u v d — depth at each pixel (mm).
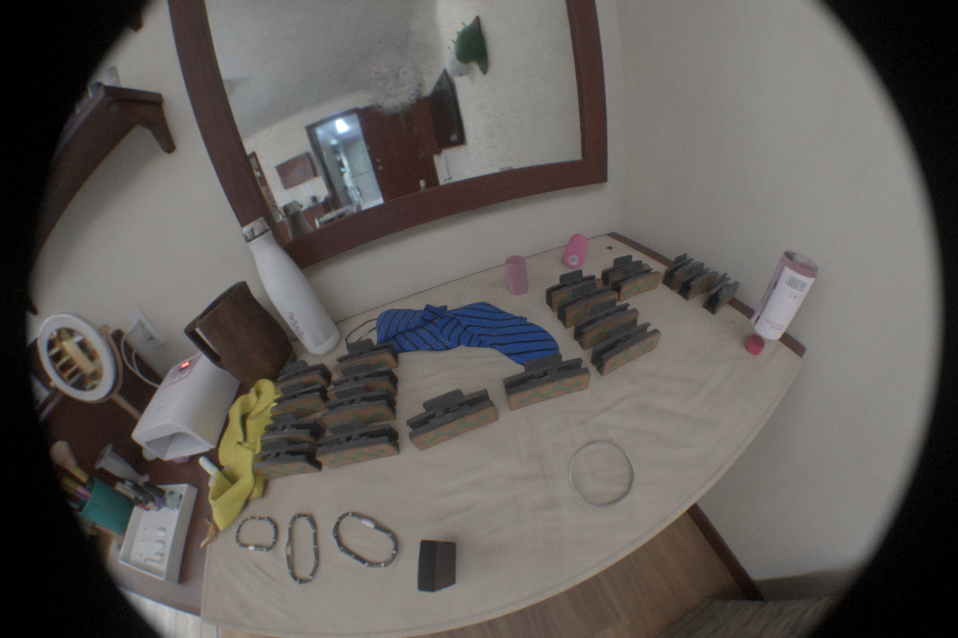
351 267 443
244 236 254
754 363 225
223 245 315
